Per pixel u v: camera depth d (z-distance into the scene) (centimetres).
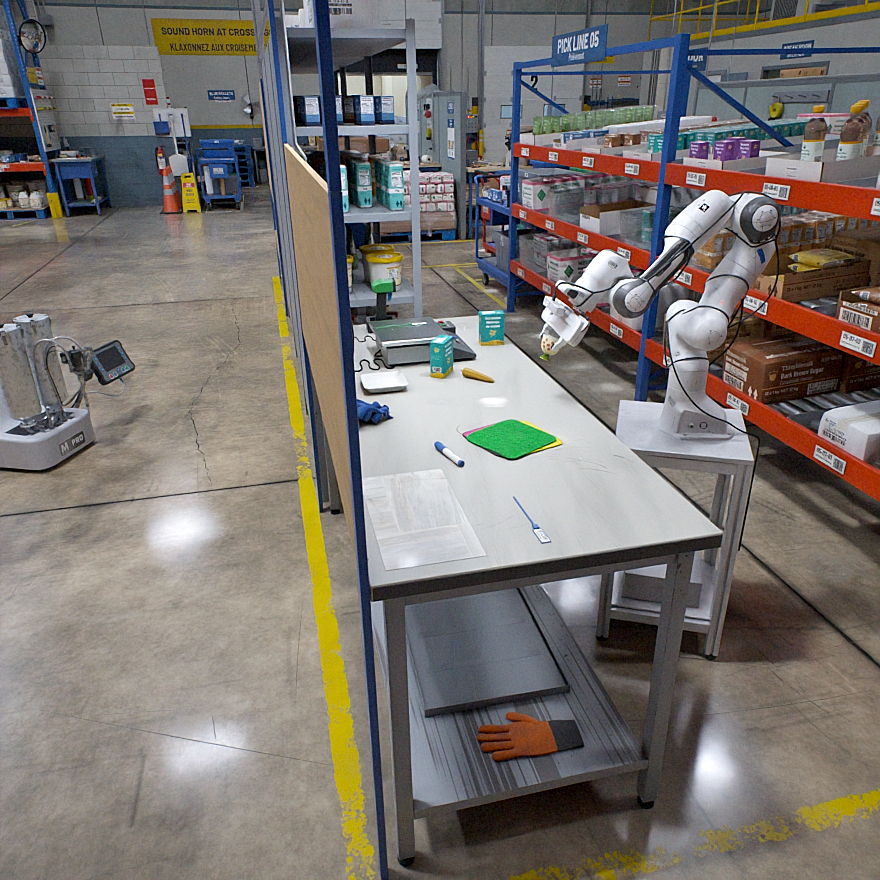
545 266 580.4
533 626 224.1
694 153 348.5
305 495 341.5
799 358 313.8
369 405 212.7
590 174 571.9
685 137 398.0
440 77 1771.6
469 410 213.6
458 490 169.3
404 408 215.8
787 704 220.4
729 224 200.8
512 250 614.0
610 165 423.8
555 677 204.2
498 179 725.8
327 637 250.0
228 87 1675.6
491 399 221.2
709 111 791.6
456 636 220.4
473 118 1817.6
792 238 356.6
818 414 305.1
